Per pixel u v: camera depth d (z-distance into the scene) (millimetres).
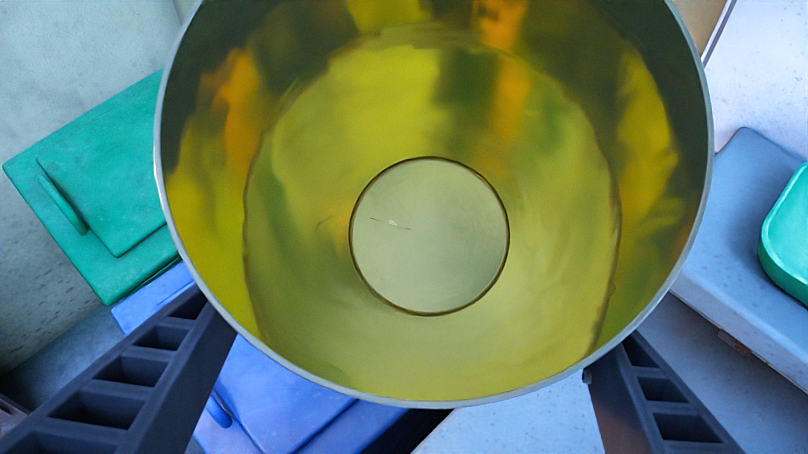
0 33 800
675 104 101
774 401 414
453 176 215
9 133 900
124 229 768
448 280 208
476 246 210
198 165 105
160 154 93
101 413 80
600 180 134
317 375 86
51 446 72
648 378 94
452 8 135
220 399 647
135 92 945
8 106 873
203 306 106
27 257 1064
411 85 168
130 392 79
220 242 105
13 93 867
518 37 137
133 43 974
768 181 303
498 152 191
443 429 406
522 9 128
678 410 87
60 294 1178
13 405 988
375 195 215
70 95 943
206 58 105
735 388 421
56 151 852
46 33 852
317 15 126
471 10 135
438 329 168
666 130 105
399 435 780
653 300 86
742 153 315
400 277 209
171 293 726
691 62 95
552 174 163
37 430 71
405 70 160
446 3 134
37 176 780
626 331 86
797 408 411
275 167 143
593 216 135
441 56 155
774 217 263
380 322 162
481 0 130
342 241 202
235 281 100
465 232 211
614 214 123
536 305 138
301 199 162
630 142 119
